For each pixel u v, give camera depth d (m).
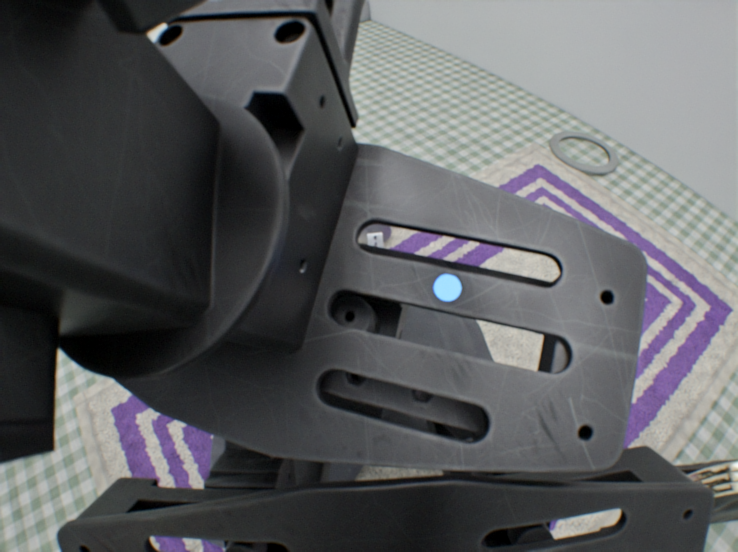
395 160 0.084
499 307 0.073
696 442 0.236
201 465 0.252
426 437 0.070
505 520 0.072
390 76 0.554
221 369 0.079
